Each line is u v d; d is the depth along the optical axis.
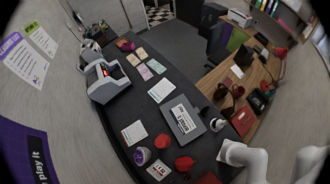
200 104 0.543
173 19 2.506
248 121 0.526
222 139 0.451
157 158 0.460
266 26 0.792
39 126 0.116
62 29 0.428
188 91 0.581
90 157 0.264
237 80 0.743
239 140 0.428
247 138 0.551
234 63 0.814
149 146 0.490
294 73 0.352
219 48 1.248
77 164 0.185
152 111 0.563
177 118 0.494
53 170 0.088
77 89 0.443
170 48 1.960
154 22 2.544
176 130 0.472
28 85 0.103
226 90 0.612
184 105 0.515
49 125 0.161
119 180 0.299
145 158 0.396
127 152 0.486
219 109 0.677
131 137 0.512
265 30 0.865
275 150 0.237
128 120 0.559
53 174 0.079
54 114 0.205
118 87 0.554
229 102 0.684
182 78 0.619
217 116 0.503
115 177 0.295
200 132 0.452
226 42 1.503
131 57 0.754
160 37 2.161
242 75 0.752
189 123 0.477
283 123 0.296
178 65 1.760
